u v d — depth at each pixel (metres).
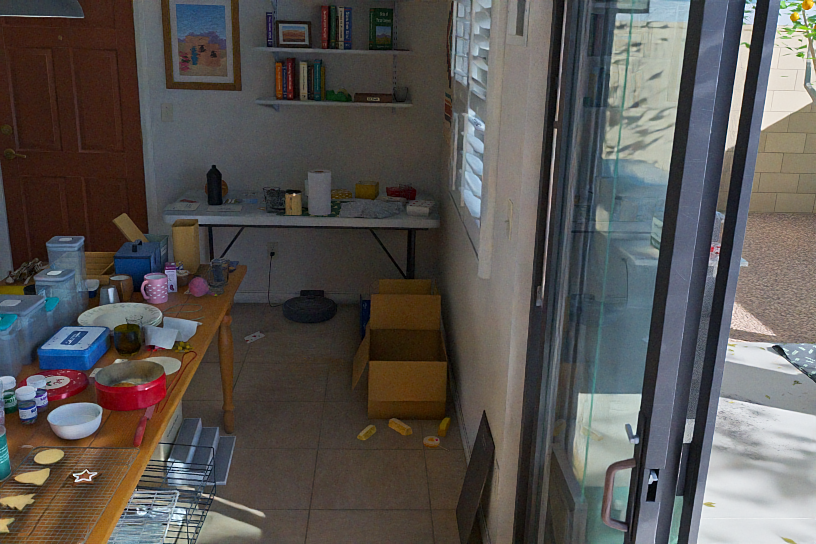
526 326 2.425
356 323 4.965
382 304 4.048
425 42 4.836
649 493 1.461
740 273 6.266
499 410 2.626
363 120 4.958
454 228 4.169
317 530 2.947
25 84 4.816
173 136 4.939
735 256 1.324
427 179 5.083
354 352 4.532
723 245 1.352
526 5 2.223
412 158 5.040
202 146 4.964
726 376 4.363
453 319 4.153
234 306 5.194
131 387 2.159
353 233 5.167
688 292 1.320
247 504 3.091
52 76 4.816
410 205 4.511
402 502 3.134
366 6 4.762
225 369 3.503
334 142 4.990
